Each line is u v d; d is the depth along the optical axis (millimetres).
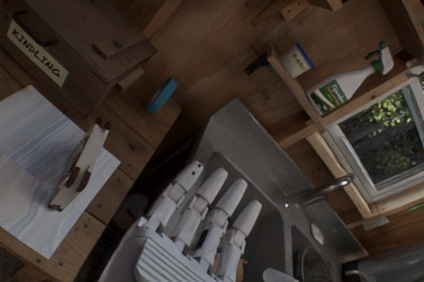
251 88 836
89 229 409
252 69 765
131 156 567
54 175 406
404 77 611
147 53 548
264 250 805
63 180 405
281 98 835
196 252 138
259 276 739
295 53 622
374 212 990
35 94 446
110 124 389
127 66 466
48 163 407
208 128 758
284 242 768
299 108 843
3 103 386
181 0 625
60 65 426
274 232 832
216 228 156
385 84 639
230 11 692
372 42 649
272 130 926
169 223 456
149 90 752
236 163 784
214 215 163
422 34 461
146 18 755
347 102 712
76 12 424
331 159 847
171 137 1061
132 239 96
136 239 95
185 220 143
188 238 134
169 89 624
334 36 668
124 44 477
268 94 836
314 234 969
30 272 512
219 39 753
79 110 490
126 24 541
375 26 619
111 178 496
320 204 973
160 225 129
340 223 1023
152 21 677
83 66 398
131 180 533
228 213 168
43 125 432
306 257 896
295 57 624
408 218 1063
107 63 425
